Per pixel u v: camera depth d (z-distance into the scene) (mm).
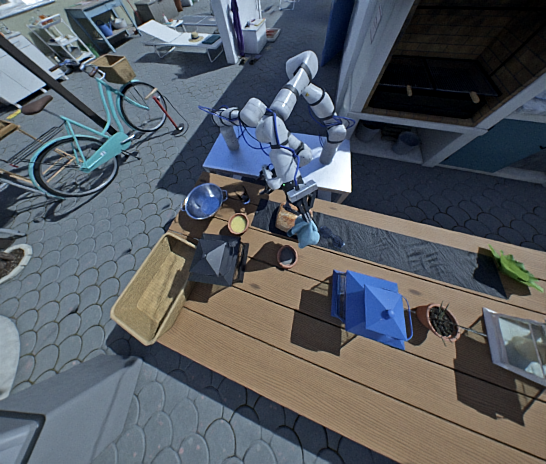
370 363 628
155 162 2188
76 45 3910
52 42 3505
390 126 2115
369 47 1351
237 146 1236
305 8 5248
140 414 1047
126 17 4736
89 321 1319
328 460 922
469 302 706
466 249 814
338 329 685
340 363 632
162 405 1063
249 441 971
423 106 1500
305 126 2389
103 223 1765
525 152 1455
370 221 913
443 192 1739
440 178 1828
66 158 2227
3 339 1216
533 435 519
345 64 2321
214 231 932
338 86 2695
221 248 616
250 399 1059
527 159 1607
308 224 576
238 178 1725
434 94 1475
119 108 1961
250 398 1062
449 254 806
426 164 1886
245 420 1014
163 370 1150
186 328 712
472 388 580
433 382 593
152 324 700
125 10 4275
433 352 633
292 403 586
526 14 1159
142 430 1013
